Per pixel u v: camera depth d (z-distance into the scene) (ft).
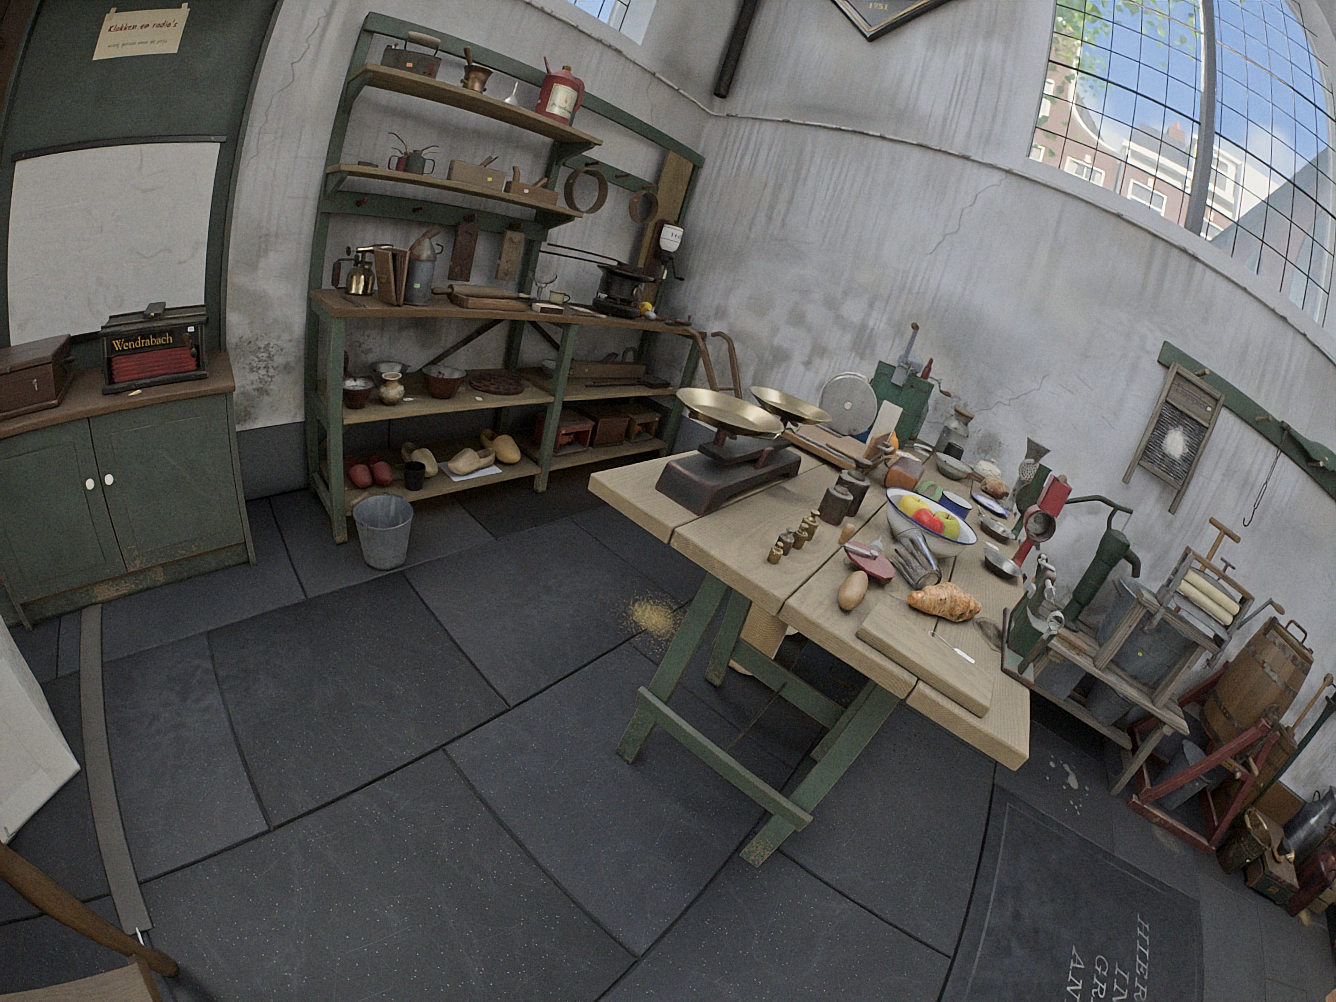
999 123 4.820
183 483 3.069
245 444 4.513
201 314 2.882
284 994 1.206
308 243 4.093
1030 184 4.859
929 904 2.811
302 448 5.197
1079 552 5.512
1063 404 5.363
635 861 2.905
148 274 2.674
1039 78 4.147
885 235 6.430
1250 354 3.257
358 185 4.185
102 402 2.173
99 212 1.901
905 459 4.075
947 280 6.037
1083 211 4.484
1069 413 5.330
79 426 2.015
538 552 5.929
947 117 5.269
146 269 2.631
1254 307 3.041
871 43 5.502
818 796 2.802
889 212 6.291
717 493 2.470
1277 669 2.560
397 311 4.170
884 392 5.270
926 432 6.742
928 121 5.467
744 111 7.219
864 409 4.292
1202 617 3.146
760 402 3.029
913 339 4.812
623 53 5.541
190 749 2.195
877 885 2.980
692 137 7.600
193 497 3.199
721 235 8.139
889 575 2.273
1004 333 5.703
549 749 3.584
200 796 1.966
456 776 3.090
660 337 9.435
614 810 3.250
